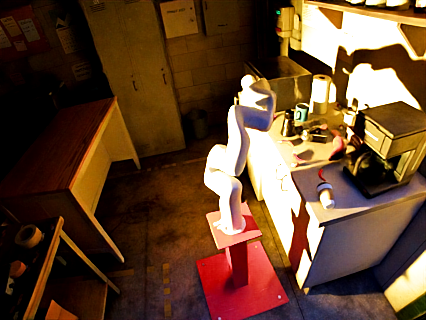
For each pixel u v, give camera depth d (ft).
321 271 4.137
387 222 3.455
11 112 7.468
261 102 3.191
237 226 3.714
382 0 2.894
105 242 5.413
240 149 3.001
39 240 3.381
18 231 3.576
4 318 2.511
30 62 7.812
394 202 3.048
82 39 7.724
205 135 10.064
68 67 8.216
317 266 3.941
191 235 6.573
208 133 10.286
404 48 3.153
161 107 8.432
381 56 3.632
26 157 5.291
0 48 7.311
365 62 4.058
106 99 7.274
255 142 5.929
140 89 7.899
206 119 9.691
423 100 3.039
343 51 4.616
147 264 6.009
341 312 4.465
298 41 6.295
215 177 3.335
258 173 6.345
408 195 3.043
